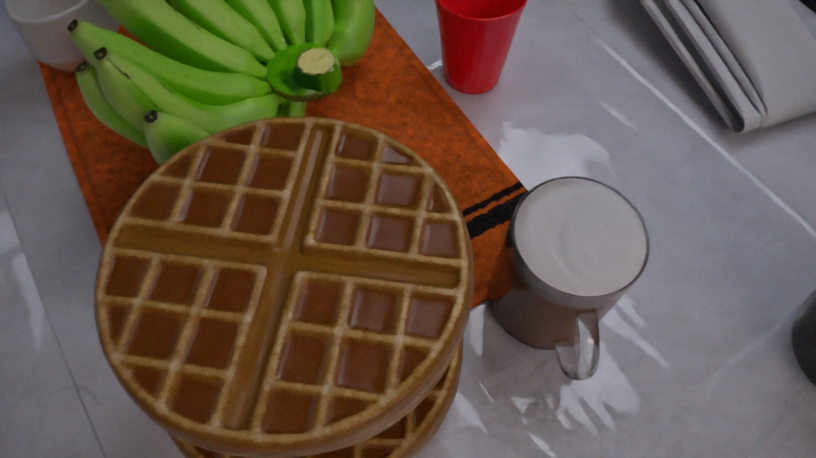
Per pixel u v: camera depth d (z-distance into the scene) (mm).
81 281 455
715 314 448
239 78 470
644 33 595
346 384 263
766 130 537
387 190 314
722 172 513
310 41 510
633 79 564
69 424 401
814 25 612
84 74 403
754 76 517
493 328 440
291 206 310
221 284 286
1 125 530
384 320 278
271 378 262
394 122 529
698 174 511
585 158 518
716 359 431
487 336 437
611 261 352
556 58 577
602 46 585
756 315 448
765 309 450
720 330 442
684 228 485
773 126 539
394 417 271
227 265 290
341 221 305
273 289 288
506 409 412
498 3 528
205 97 450
